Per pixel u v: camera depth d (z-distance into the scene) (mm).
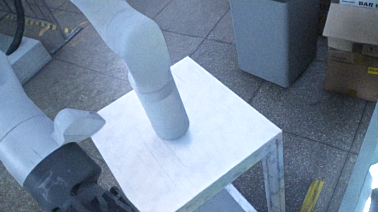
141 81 660
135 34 588
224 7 2747
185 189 719
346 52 1667
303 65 2025
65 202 342
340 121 1775
